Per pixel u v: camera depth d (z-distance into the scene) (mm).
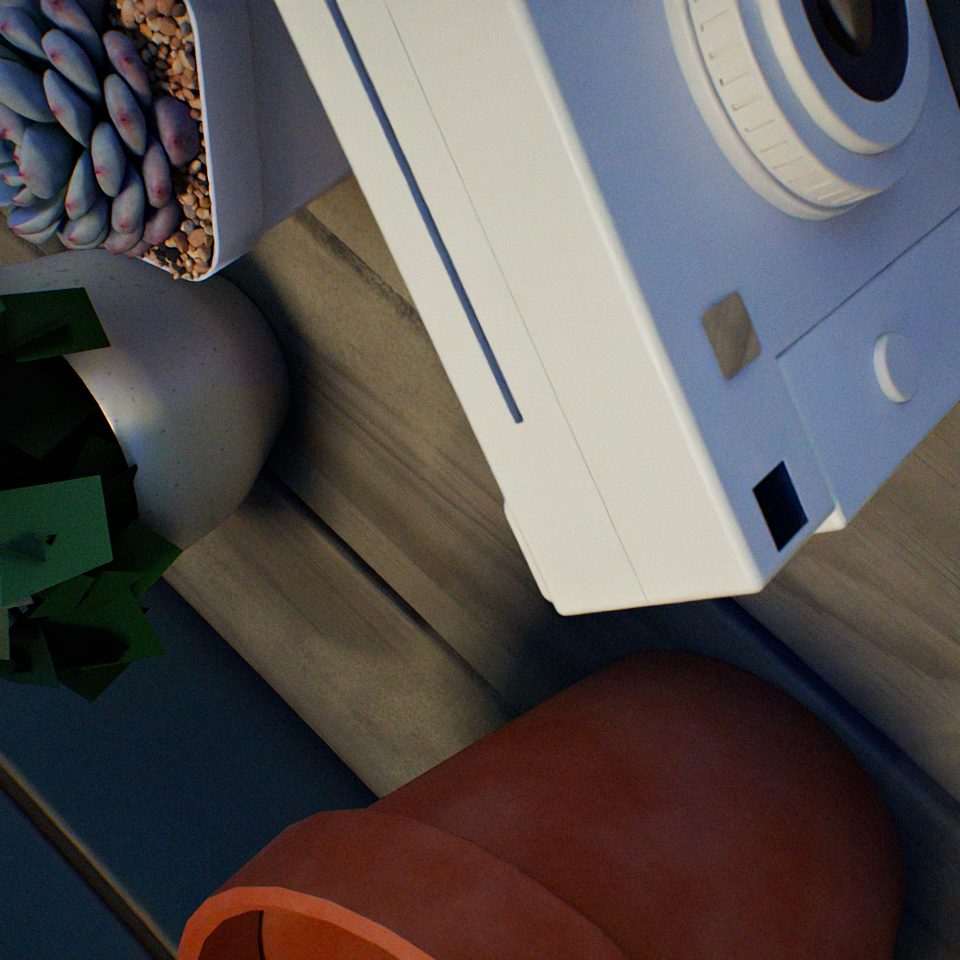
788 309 189
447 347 188
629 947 247
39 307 323
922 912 343
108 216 284
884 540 297
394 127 175
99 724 474
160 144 268
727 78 176
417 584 414
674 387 166
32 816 449
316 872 257
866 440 200
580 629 375
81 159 261
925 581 295
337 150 312
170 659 501
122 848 450
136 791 464
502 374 186
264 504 447
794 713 330
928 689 309
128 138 261
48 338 317
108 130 260
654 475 174
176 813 464
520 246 170
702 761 301
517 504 194
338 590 443
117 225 274
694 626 346
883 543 297
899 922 350
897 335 209
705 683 332
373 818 269
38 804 450
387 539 413
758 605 329
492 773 293
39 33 259
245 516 458
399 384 375
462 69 163
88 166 262
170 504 353
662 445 171
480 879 246
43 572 313
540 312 173
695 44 176
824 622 318
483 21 158
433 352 360
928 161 230
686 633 349
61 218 278
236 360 368
